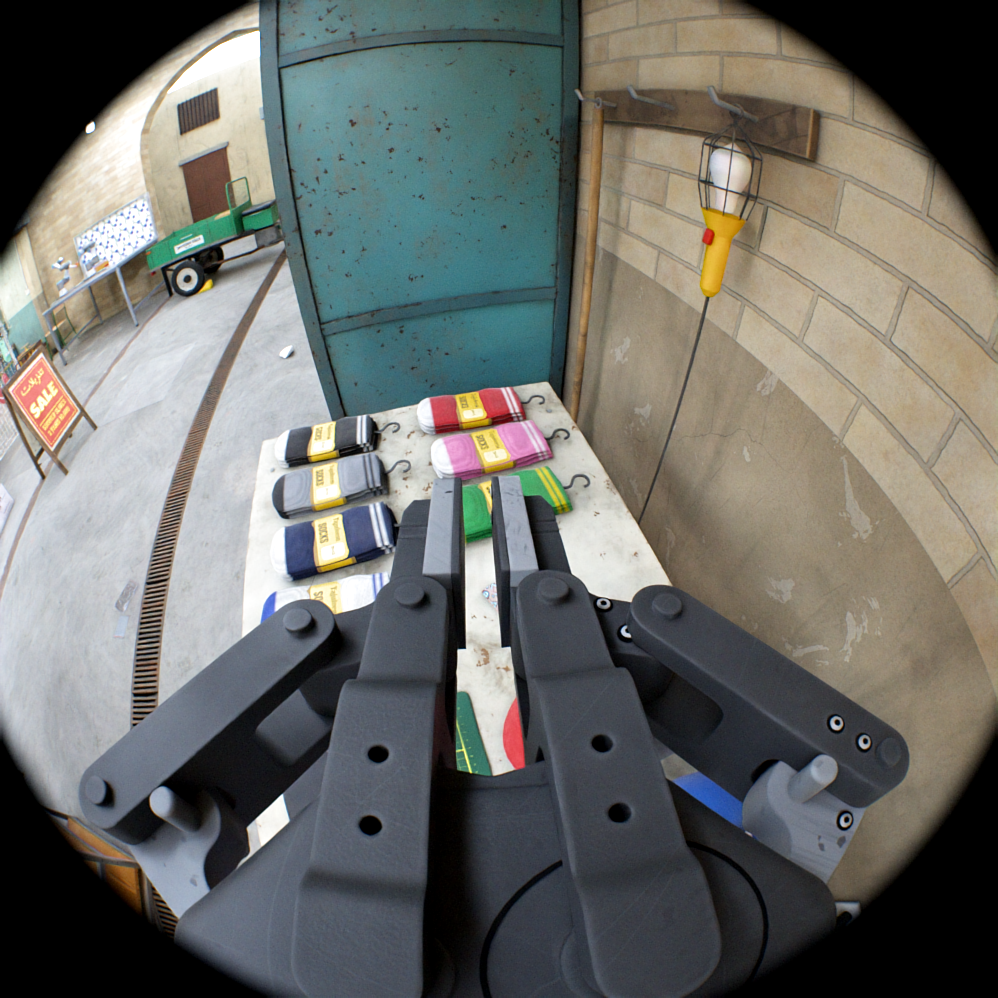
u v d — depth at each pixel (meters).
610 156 0.721
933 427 0.284
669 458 0.887
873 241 0.283
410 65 0.571
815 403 0.468
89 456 1.938
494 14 0.491
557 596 0.068
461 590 0.080
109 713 0.953
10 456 2.089
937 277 0.215
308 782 0.373
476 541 0.618
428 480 0.699
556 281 1.105
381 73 0.570
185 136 4.733
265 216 3.728
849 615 0.452
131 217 3.265
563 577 0.073
